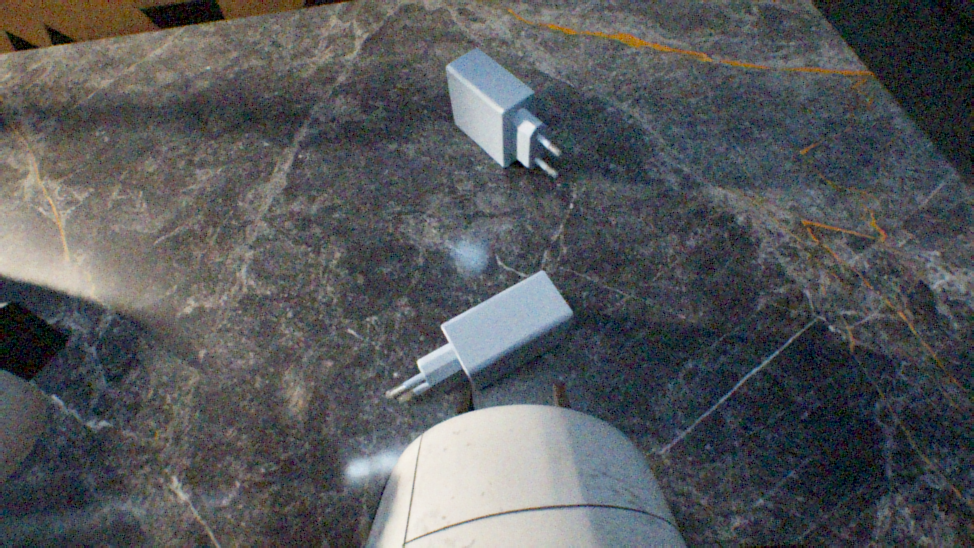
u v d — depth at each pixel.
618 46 0.305
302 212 0.249
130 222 0.250
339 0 0.426
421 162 0.263
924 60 1.312
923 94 1.250
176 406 0.202
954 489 0.178
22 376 0.117
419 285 0.226
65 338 0.129
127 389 0.206
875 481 0.180
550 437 0.089
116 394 0.206
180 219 0.250
